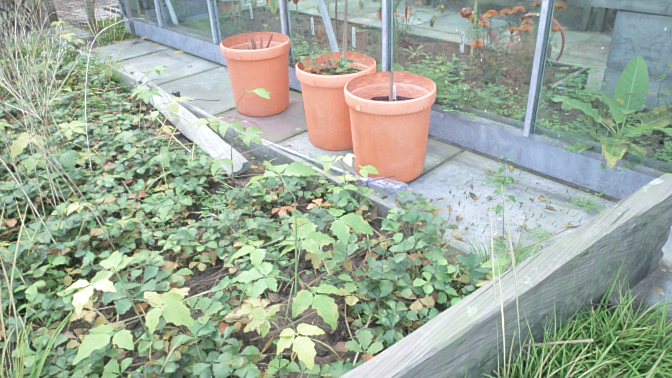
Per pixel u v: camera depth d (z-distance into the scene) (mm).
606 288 1205
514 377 1081
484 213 1647
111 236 1398
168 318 958
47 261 1338
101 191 1601
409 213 1400
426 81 1831
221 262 1381
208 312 1097
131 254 1442
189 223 1451
